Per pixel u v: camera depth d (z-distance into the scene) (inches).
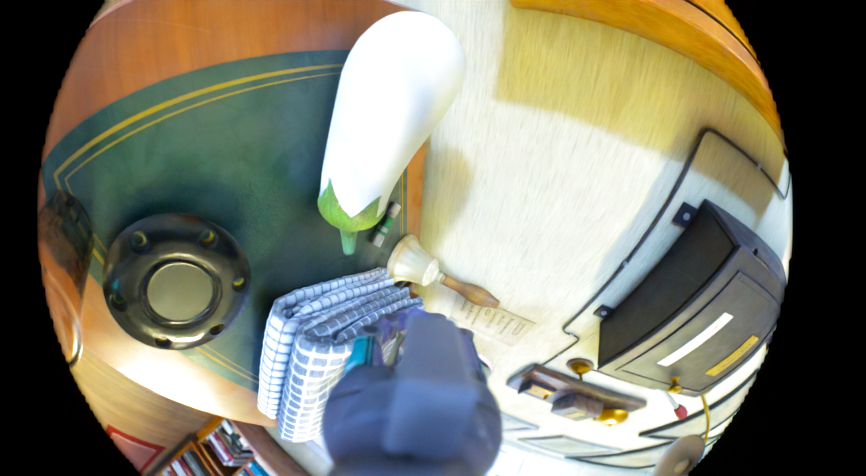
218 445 27.14
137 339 2.13
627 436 16.07
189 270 3.11
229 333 4.71
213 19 2.21
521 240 12.01
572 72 6.59
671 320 5.29
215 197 3.72
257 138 4.14
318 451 41.66
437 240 15.76
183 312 3.06
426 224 15.51
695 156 4.86
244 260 4.18
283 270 6.04
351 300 7.81
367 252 9.92
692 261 5.18
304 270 6.84
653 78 4.78
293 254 6.22
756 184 2.72
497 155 10.31
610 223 8.59
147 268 2.33
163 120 2.30
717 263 3.70
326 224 7.09
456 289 11.72
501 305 15.74
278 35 3.46
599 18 4.48
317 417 5.39
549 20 5.91
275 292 5.97
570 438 24.16
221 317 3.81
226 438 29.55
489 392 2.26
